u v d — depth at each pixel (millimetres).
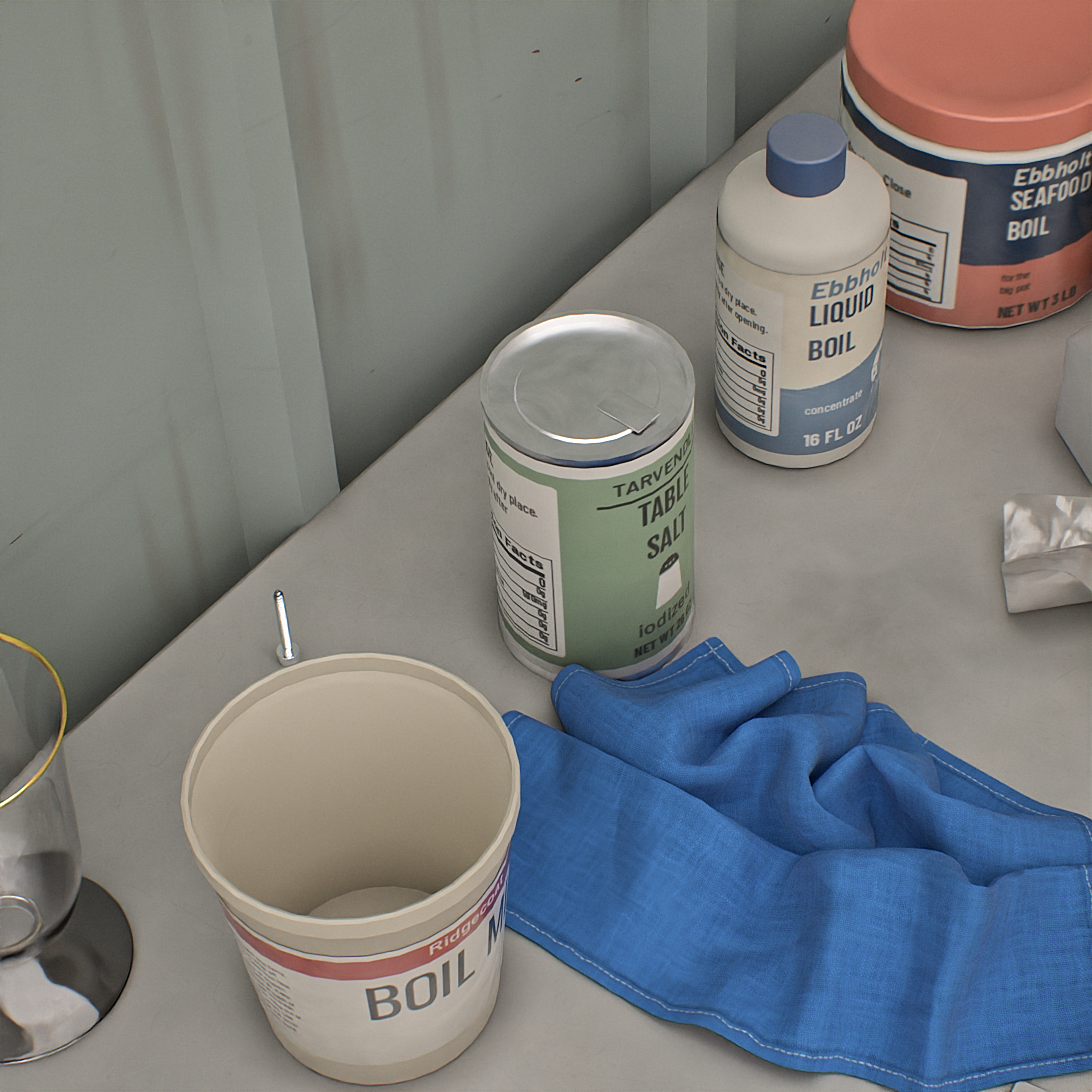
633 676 1133
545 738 1098
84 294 1041
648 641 1122
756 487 1208
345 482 1260
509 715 1110
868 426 1218
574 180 1303
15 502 1066
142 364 1092
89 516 1110
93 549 1123
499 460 1059
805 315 1140
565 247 1326
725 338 1179
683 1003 1022
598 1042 1018
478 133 1215
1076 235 1237
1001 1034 1011
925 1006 991
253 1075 1015
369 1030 971
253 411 1152
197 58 1011
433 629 1160
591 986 1035
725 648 1143
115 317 1063
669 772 1061
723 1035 1003
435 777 1013
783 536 1188
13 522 1071
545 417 1051
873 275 1141
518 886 1066
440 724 991
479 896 938
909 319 1278
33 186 989
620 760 1071
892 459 1216
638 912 1040
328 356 1199
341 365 1211
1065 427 1211
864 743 1053
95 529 1118
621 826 1060
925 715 1117
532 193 1277
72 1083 1016
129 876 1079
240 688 1142
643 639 1119
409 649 1153
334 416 1226
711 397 1248
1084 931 1029
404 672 985
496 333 1310
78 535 1110
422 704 989
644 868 1046
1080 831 1057
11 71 952
